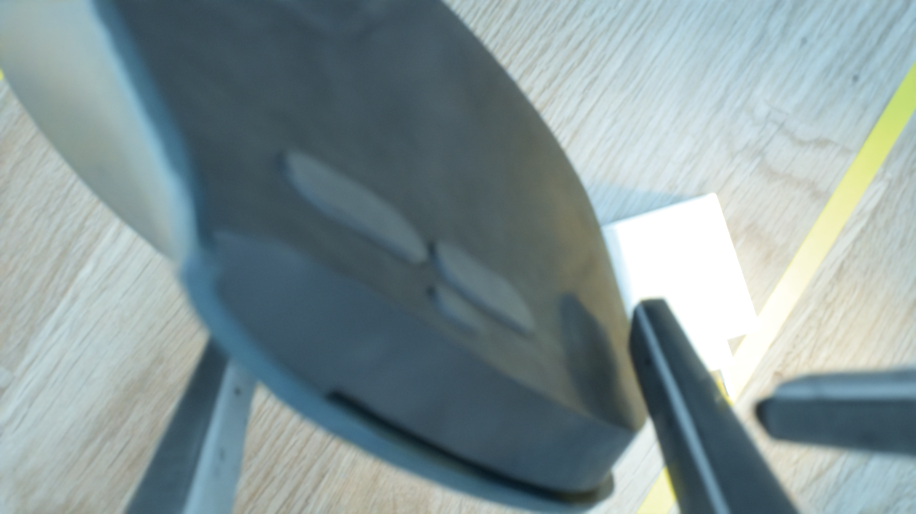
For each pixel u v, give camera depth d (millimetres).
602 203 432
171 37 66
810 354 425
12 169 442
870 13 435
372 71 90
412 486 426
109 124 60
